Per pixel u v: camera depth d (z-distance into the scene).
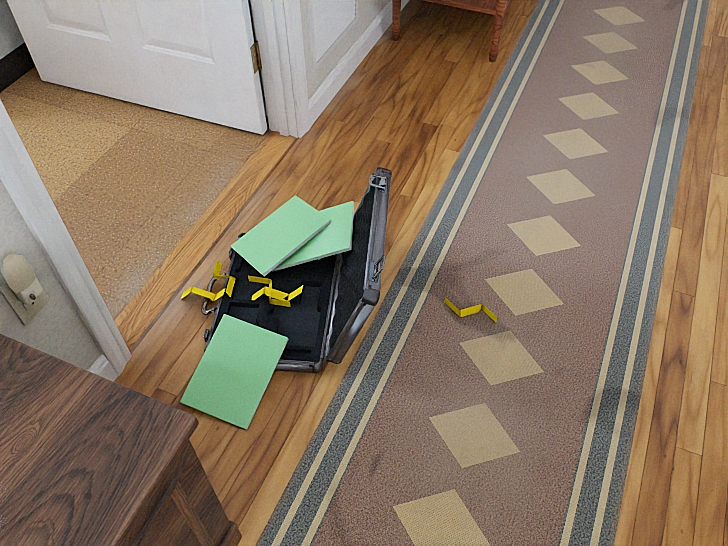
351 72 2.362
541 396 1.513
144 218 1.900
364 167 2.038
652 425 1.466
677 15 2.625
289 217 1.764
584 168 2.025
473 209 1.911
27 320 1.235
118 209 1.925
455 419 1.477
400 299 1.699
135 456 0.877
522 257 1.790
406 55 2.447
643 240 1.828
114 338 1.507
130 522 0.826
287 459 1.421
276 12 1.811
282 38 1.868
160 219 1.897
